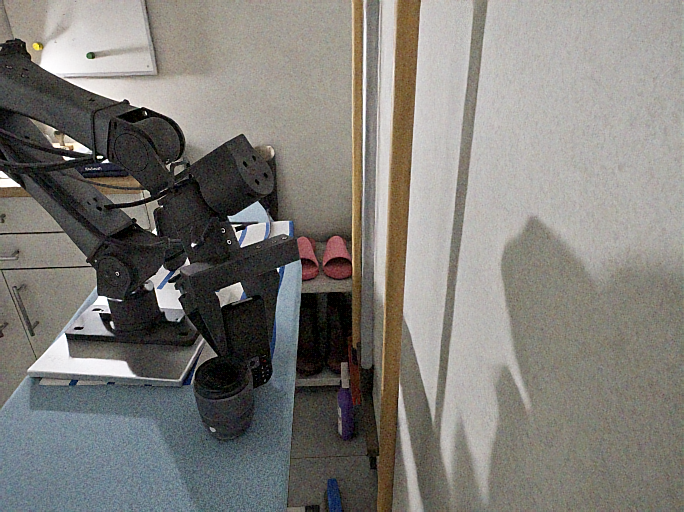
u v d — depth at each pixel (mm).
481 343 421
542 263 296
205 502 477
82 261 1378
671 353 186
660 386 193
